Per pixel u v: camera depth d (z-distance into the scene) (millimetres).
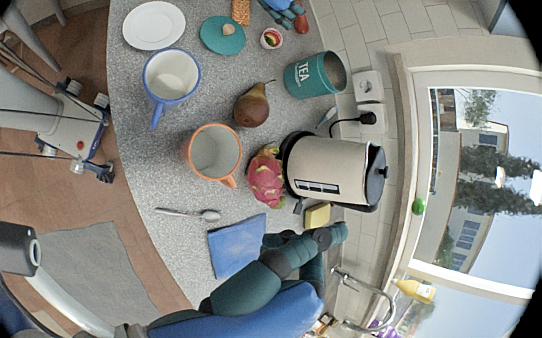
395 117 412
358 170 287
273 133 421
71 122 493
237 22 320
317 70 332
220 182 362
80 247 749
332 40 476
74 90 505
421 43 261
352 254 687
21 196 443
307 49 459
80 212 763
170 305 1158
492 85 154
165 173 298
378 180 293
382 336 557
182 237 326
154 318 1064
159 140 285
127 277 956
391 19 289
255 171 347
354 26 391
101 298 805
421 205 421
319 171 348
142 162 272
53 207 630
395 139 433
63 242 665
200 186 339
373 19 331
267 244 149
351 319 753
